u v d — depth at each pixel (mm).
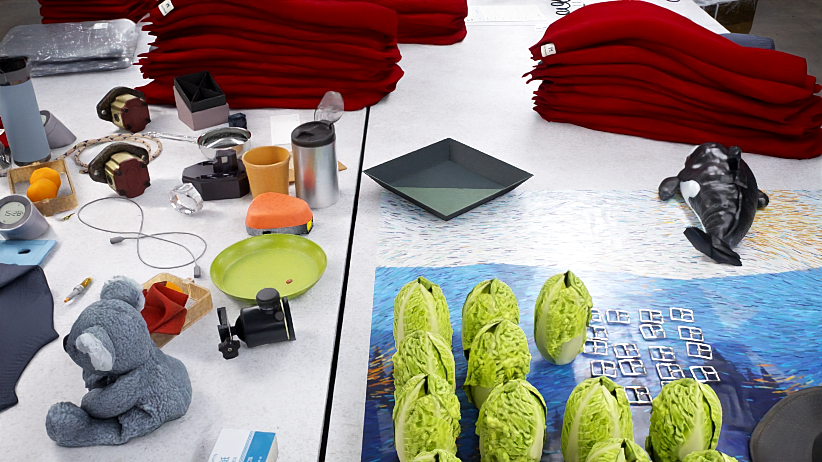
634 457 816
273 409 1087
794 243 1459
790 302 1298
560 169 1733
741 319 1259
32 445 1031
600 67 1820
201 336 1228
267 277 1361
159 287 1221
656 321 1246
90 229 1514
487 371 1003
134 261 1415
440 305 1085
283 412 1082
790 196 1618
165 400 1029
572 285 1088
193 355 1188
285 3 1945
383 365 1165
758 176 1700
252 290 1326
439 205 1586
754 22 5862
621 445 841
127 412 1027
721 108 1765
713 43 1731
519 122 1963
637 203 1595
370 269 1390
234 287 1334
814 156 1781
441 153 1764
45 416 1077
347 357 1183
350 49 2002
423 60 2382
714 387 1121
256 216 1450
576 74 1864
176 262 1412
